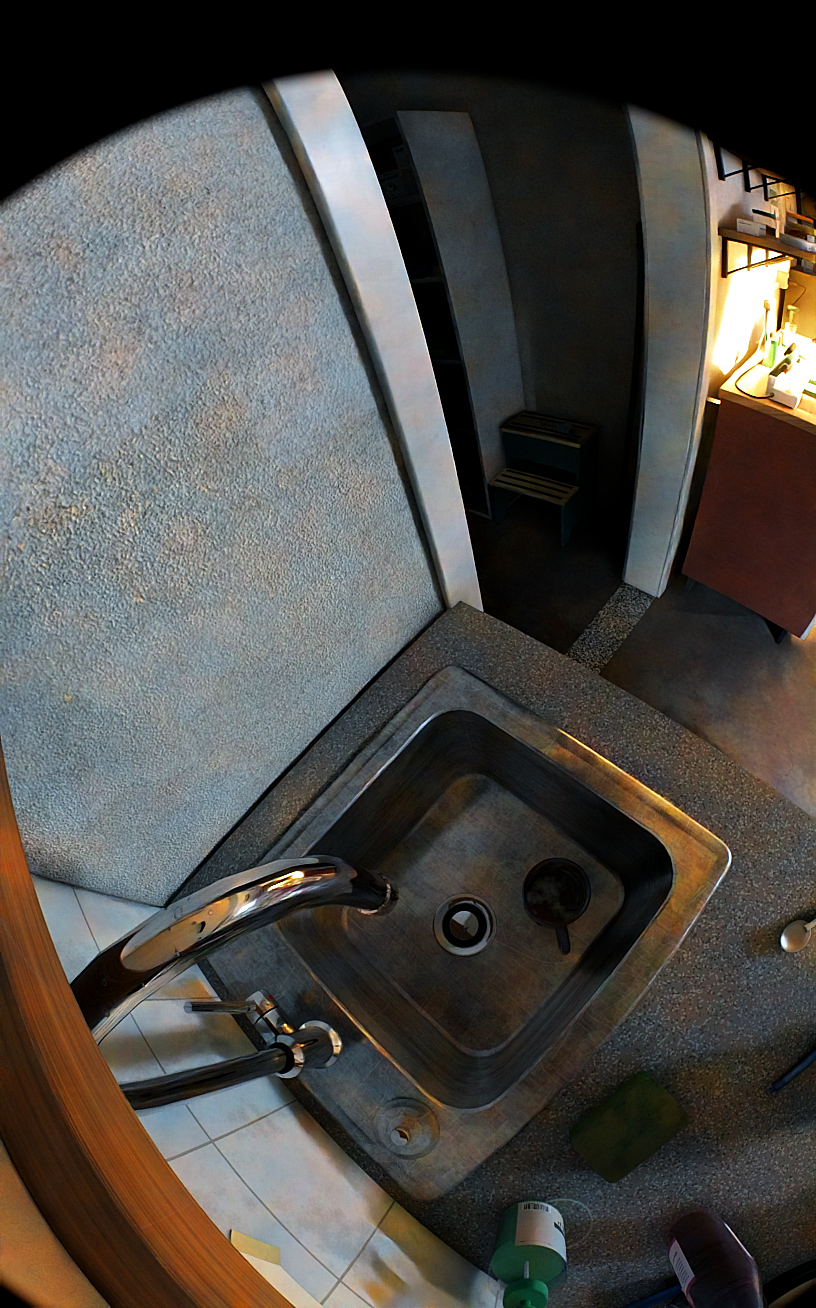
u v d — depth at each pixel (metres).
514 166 0.676
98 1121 0.062
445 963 0.569
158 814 0.448
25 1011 0.071
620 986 0.362
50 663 0.281
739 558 1.233
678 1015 0.335
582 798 0.485
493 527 1.964
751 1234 0.192
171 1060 0.303
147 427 0.238
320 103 0.099
